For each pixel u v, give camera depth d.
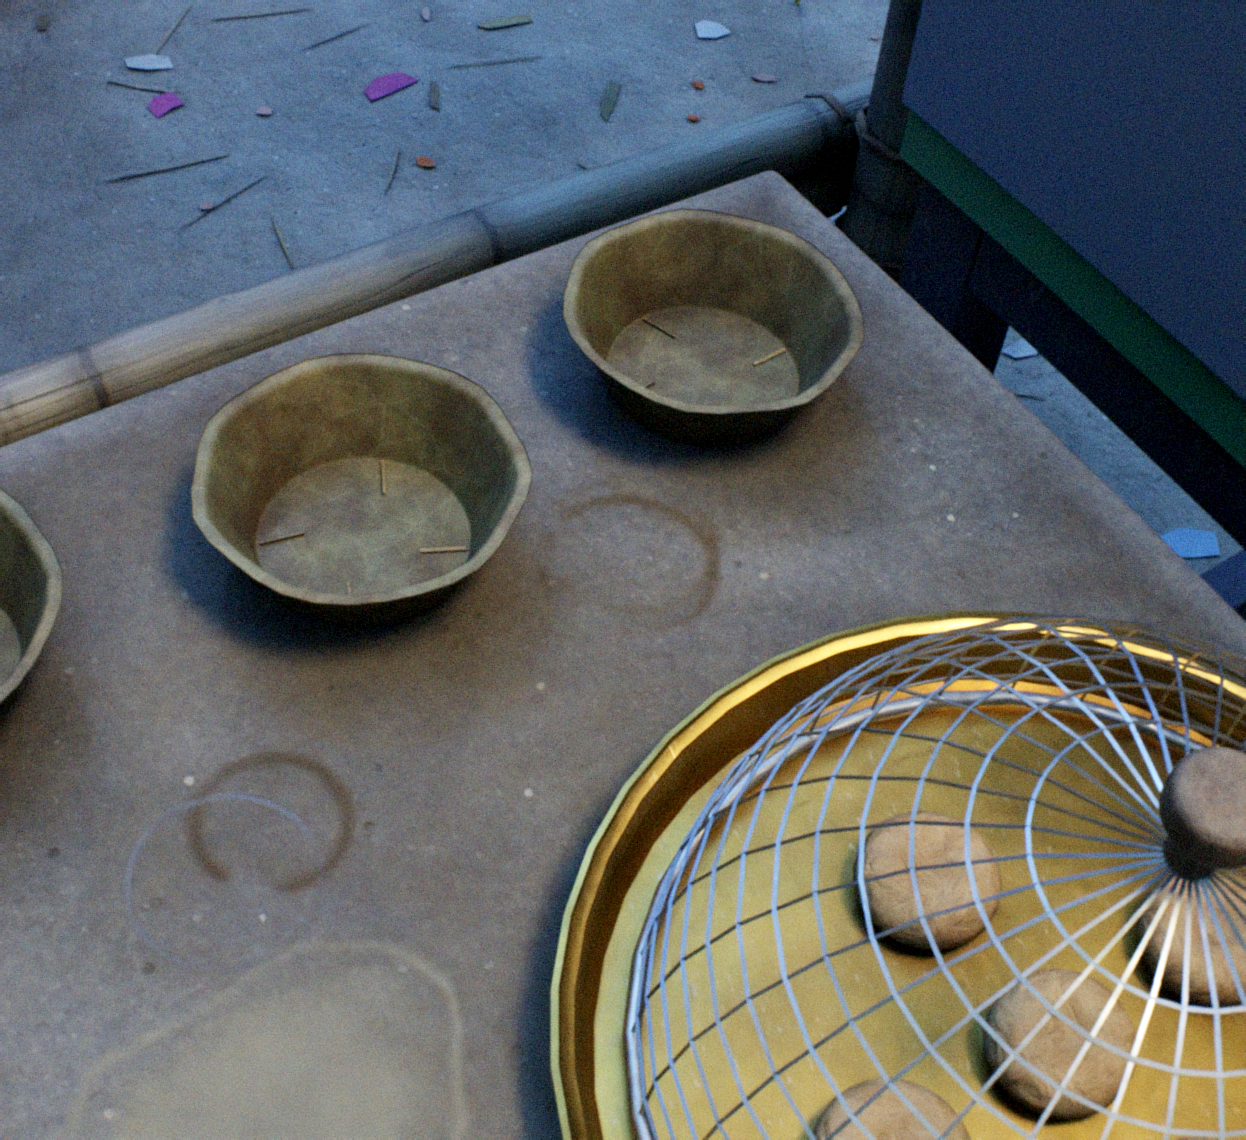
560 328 0.611
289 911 0.451
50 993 0.429
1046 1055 0.414
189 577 0.525
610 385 0.570
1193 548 1.717
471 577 0.532
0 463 0.552
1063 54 0.650
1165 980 0.438
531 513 0.551
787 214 0.663
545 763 0.487
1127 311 0.682
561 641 0.517
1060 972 0.431
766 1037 0.431
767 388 0.594
